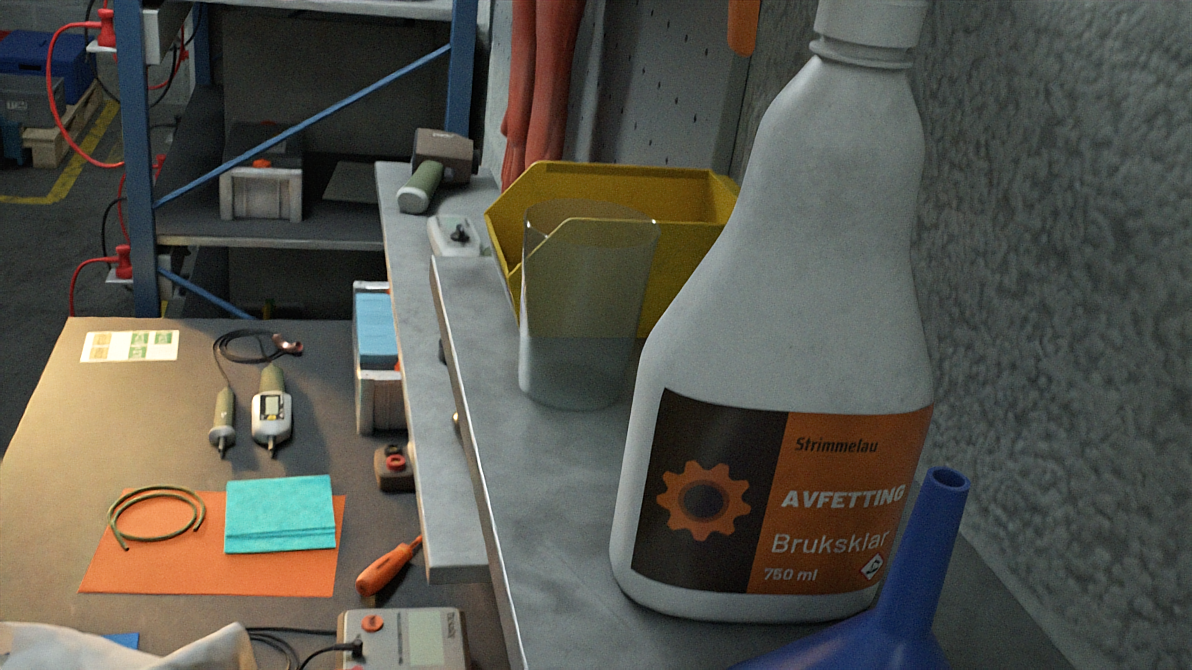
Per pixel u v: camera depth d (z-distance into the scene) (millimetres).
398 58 2414
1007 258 469
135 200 1870
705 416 379
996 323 476
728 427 379
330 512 1450
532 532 461
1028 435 454
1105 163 411
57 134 4983
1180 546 373
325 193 2234
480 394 561
